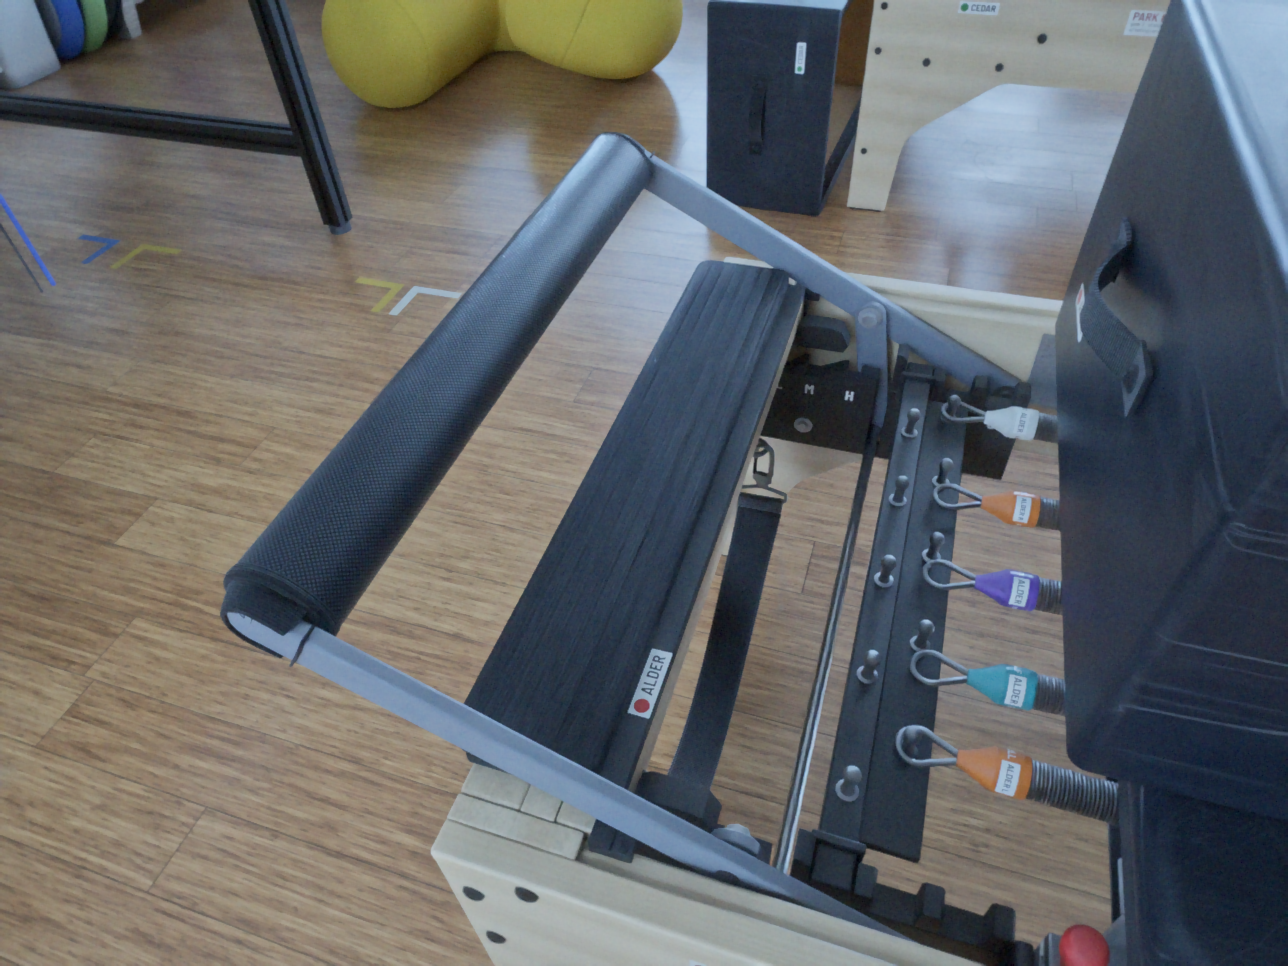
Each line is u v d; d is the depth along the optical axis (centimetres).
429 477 52.9
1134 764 42.8
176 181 216.1
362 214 199.7
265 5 159.5
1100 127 215.8
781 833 63.4
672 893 46.6
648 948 48.1
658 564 59.0
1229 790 41.9
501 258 65.6
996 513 72.4
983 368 86.2
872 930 45.5
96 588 123.3
